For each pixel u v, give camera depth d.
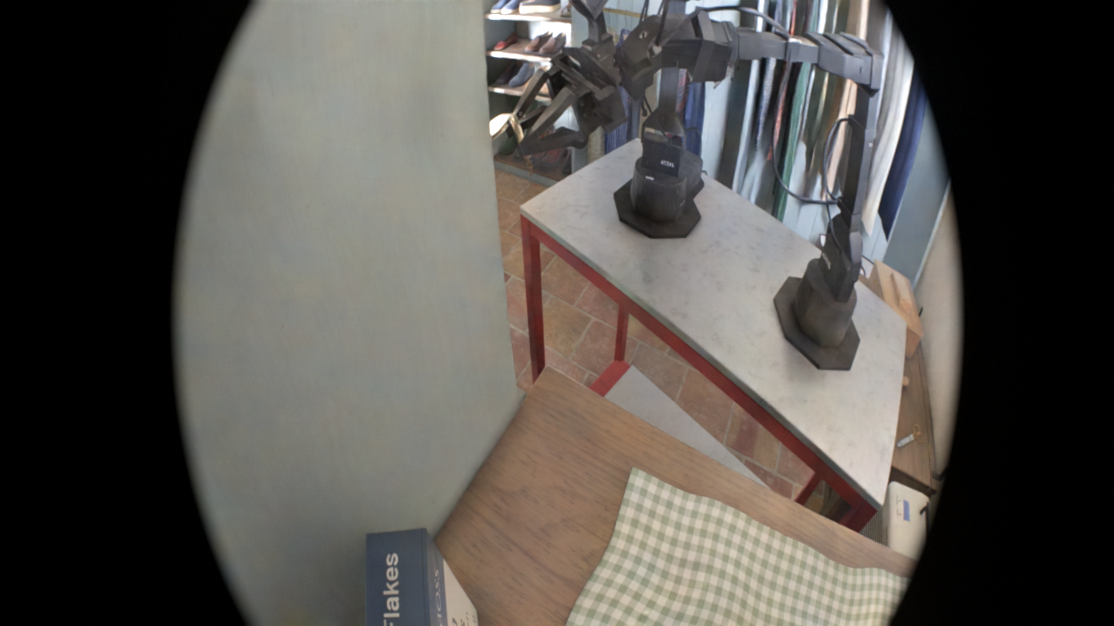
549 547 0.464
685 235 0.836
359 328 0.287
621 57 0.424
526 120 0.457
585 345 1.889
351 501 0.316
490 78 2.616
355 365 0.291
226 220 0.160
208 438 0.168
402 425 0.364
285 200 0.198
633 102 2.157
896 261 1.685
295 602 0.259
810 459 0.543
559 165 2.808
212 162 0.141
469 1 0.285
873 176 1.440
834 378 0.599
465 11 0.285
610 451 0.547
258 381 0.205
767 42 0.404
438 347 0.388
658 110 0.786
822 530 0.445
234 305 0.178
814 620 0.368
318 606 0.289
